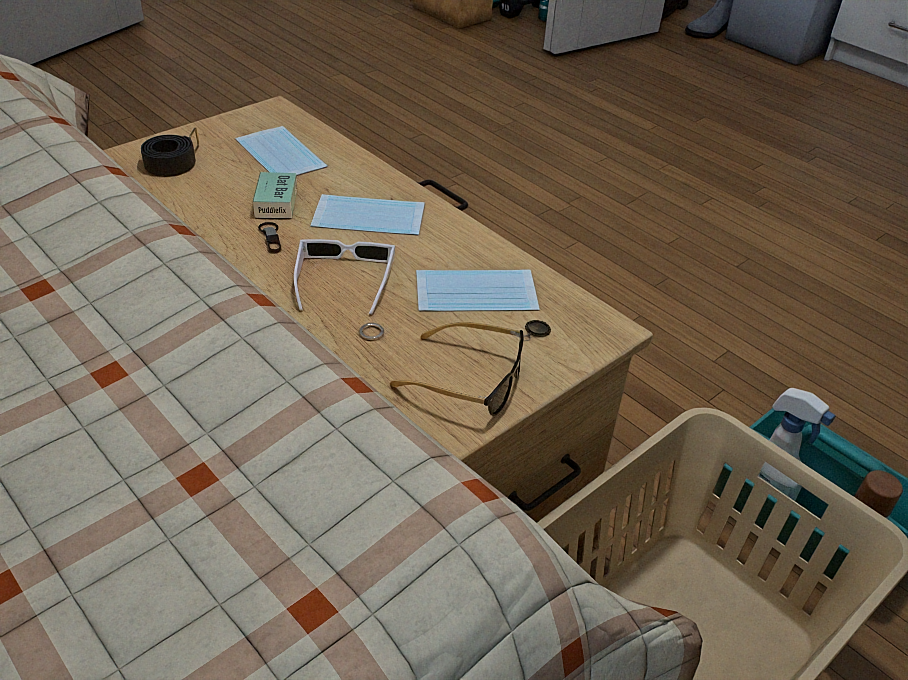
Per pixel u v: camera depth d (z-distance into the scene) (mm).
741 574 1457
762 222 2327
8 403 900
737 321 1999
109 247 1093
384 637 705
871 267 2190
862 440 1729
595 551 1348
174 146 1519
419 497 794
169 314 1001
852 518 1264
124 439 869
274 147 1575
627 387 1815
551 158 2540
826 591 1340
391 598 725
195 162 1529
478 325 1166
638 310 2013
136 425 884
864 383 1858
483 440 1059
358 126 2634
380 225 1402
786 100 2915
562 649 783
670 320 1991
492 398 1055
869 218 2368
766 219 2340
